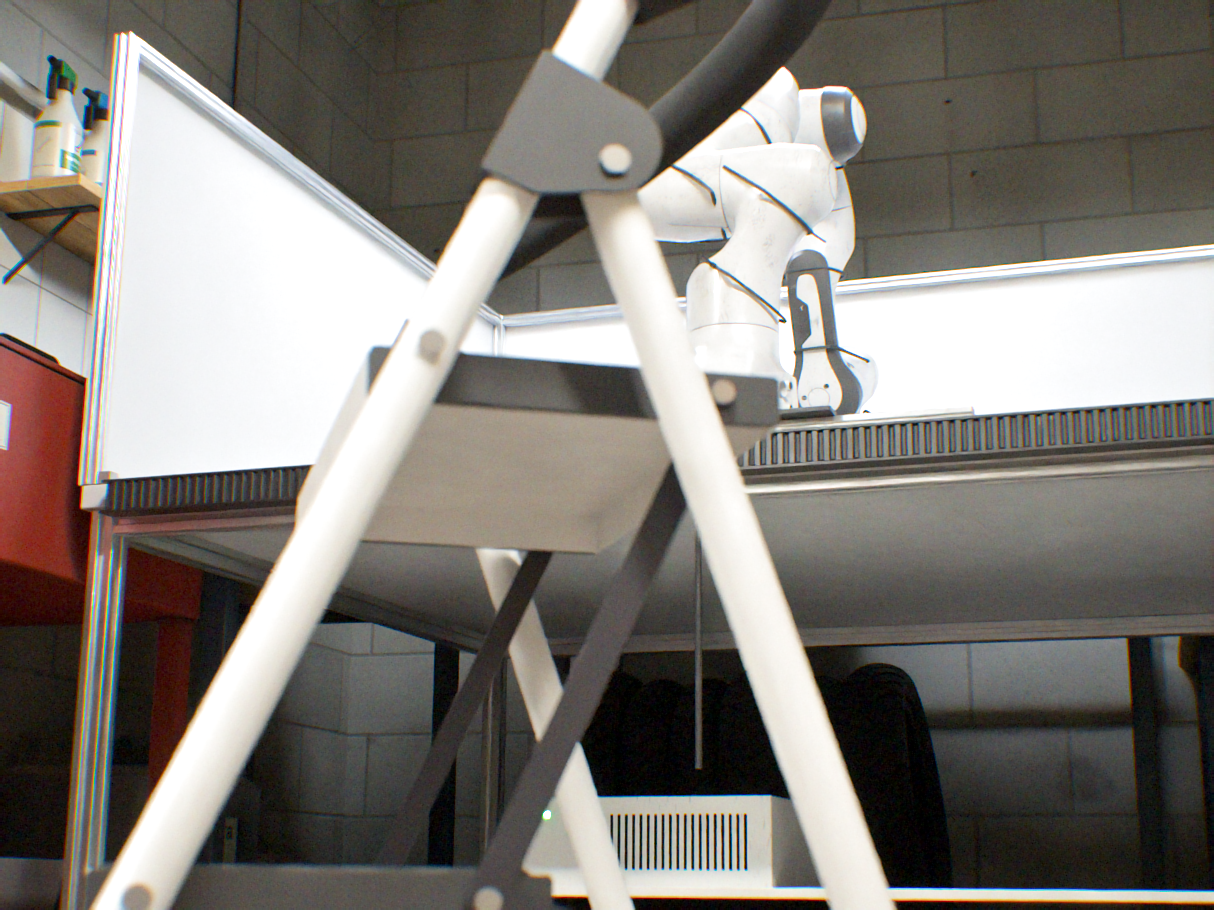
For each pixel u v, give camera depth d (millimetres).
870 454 1928
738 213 2173
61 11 3351
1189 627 3015
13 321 3137
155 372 2460
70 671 3254
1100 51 4247
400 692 4357
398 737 4331
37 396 2284
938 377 3300
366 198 4668
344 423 905
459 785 4261
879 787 3381
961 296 3321
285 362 2801
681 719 3599
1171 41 4205
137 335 2425
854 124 2452
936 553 2515
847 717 3487
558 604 2990
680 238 2238
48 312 3241
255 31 4113
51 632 3204
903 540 2426
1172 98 4173
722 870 2351
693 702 3627
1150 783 3414
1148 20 4232
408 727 4330
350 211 3008
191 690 3663
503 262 805
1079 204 4175
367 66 4725
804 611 3038
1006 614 3048
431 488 1108
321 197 2948
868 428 1938
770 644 787
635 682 3837
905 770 3402
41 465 2283
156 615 2617
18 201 3078
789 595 2878
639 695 3696
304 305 2872
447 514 1165
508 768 4237
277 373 2775
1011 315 3282
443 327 782
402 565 2648
